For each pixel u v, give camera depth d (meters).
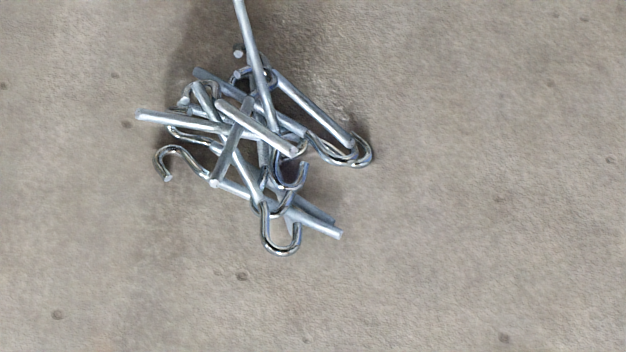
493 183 0.818
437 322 0.773
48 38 0.849
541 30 0.874
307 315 0.771
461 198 0.812
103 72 0.839
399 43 0.862
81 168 0.807
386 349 0.764
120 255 0.782
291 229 0.791
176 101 0.832
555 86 0.854
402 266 0.789
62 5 0.861
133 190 0.802
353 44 0.860
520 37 0.870
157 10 0.863
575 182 0.822
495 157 0.827
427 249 0.795
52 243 0.783
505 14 0.878
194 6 0.867
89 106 0.827
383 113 0.837
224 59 0.849
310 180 0.812
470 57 0.861
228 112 0.790
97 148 0.814
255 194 0.783
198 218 0.796
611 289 0.789
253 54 0.805
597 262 0.797
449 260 0.792
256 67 0.804
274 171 0.791
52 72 0.837
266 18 0.865
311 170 0.815
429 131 0.833
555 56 0.865
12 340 0.754
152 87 0.836
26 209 0.792
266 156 0.799
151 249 0.785
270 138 0.759
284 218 0.797
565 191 0.819
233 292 0.775
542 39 0.871
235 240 0.791
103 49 0.847
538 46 0.868
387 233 0.798
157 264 0.781
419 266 0.789
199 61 0.847
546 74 0.858
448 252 0.795
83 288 0.771
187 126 0.780
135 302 0.769
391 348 0.764
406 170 0.819
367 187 0.812
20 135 0.815
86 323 0.761
